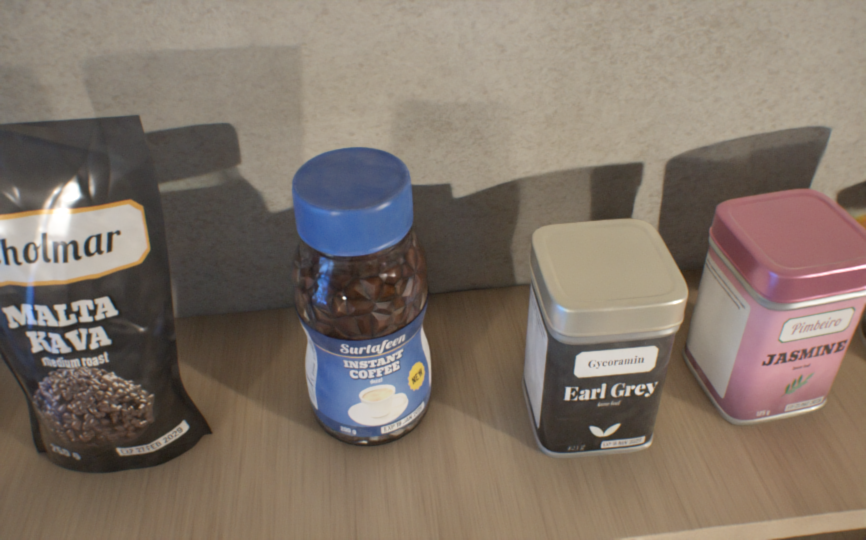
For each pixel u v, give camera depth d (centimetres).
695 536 43.6
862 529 80.5
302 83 48.4
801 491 45.1
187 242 54.5
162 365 44.4
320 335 43.1
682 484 45.6
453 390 51.8
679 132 53.6
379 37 47.2
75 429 43.6
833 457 46.8
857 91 53.3
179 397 46.7
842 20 50.0
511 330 56.1
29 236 38.6
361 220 38.8
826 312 44.1
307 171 41.5
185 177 51.4
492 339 55.5
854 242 43.9
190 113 48.8
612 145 53.6
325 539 43.4
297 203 39.9
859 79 52.7
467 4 46.6
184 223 53.5
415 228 55.9
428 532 43.6
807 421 49.0
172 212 52.9
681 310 41.1
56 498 46.0
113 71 46.6
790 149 55.5
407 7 46.3
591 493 45.3
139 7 44.6
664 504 44.6
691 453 47.3
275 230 54.7
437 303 58.6
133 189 38.6
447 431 49.1
